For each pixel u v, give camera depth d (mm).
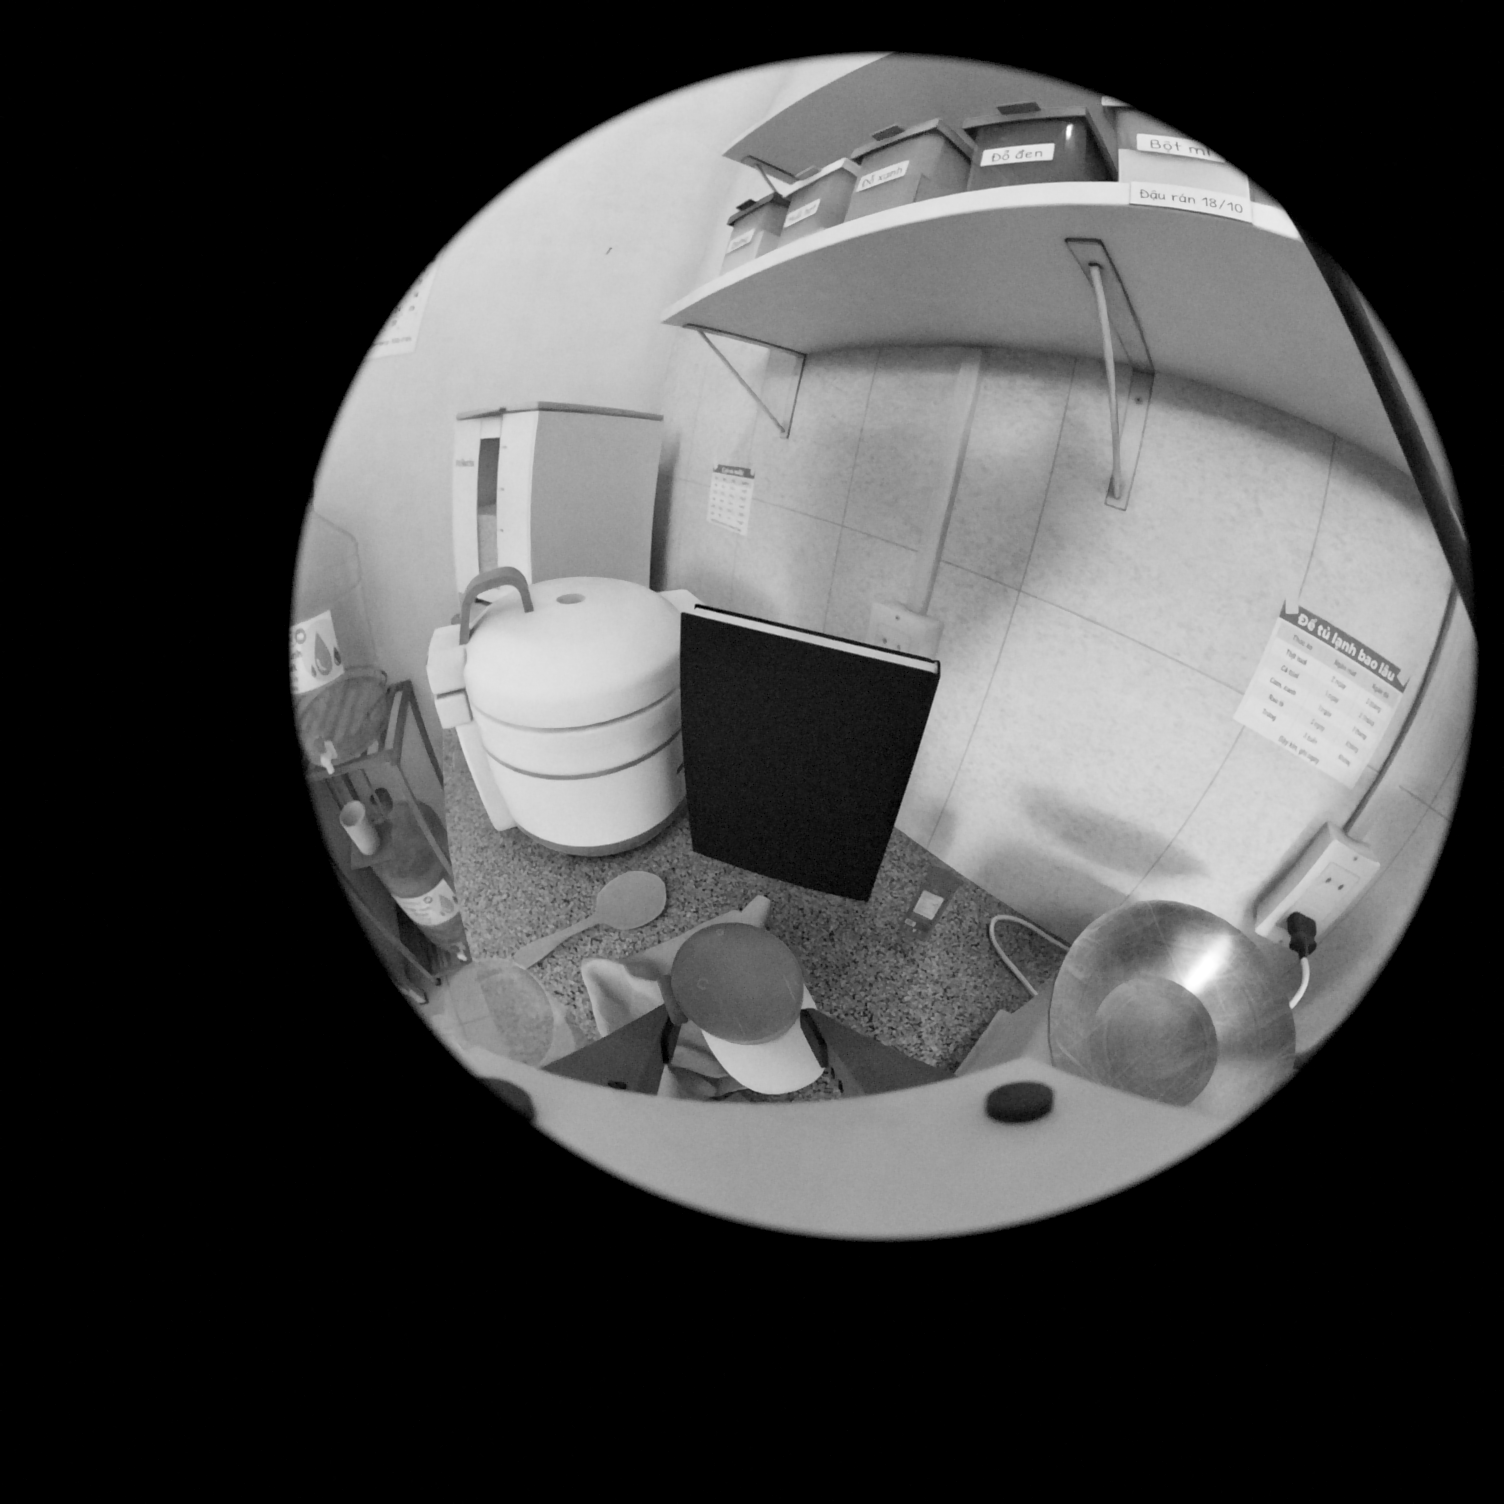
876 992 338
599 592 402
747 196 591
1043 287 206
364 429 320
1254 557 257
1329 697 221
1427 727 140
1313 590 224
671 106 342
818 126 229
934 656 484
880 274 243
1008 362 361
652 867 409
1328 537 206
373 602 476
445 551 611
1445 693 129
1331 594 212
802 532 598
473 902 257
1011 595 415
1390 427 111
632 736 349
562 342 622
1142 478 309
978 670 454
